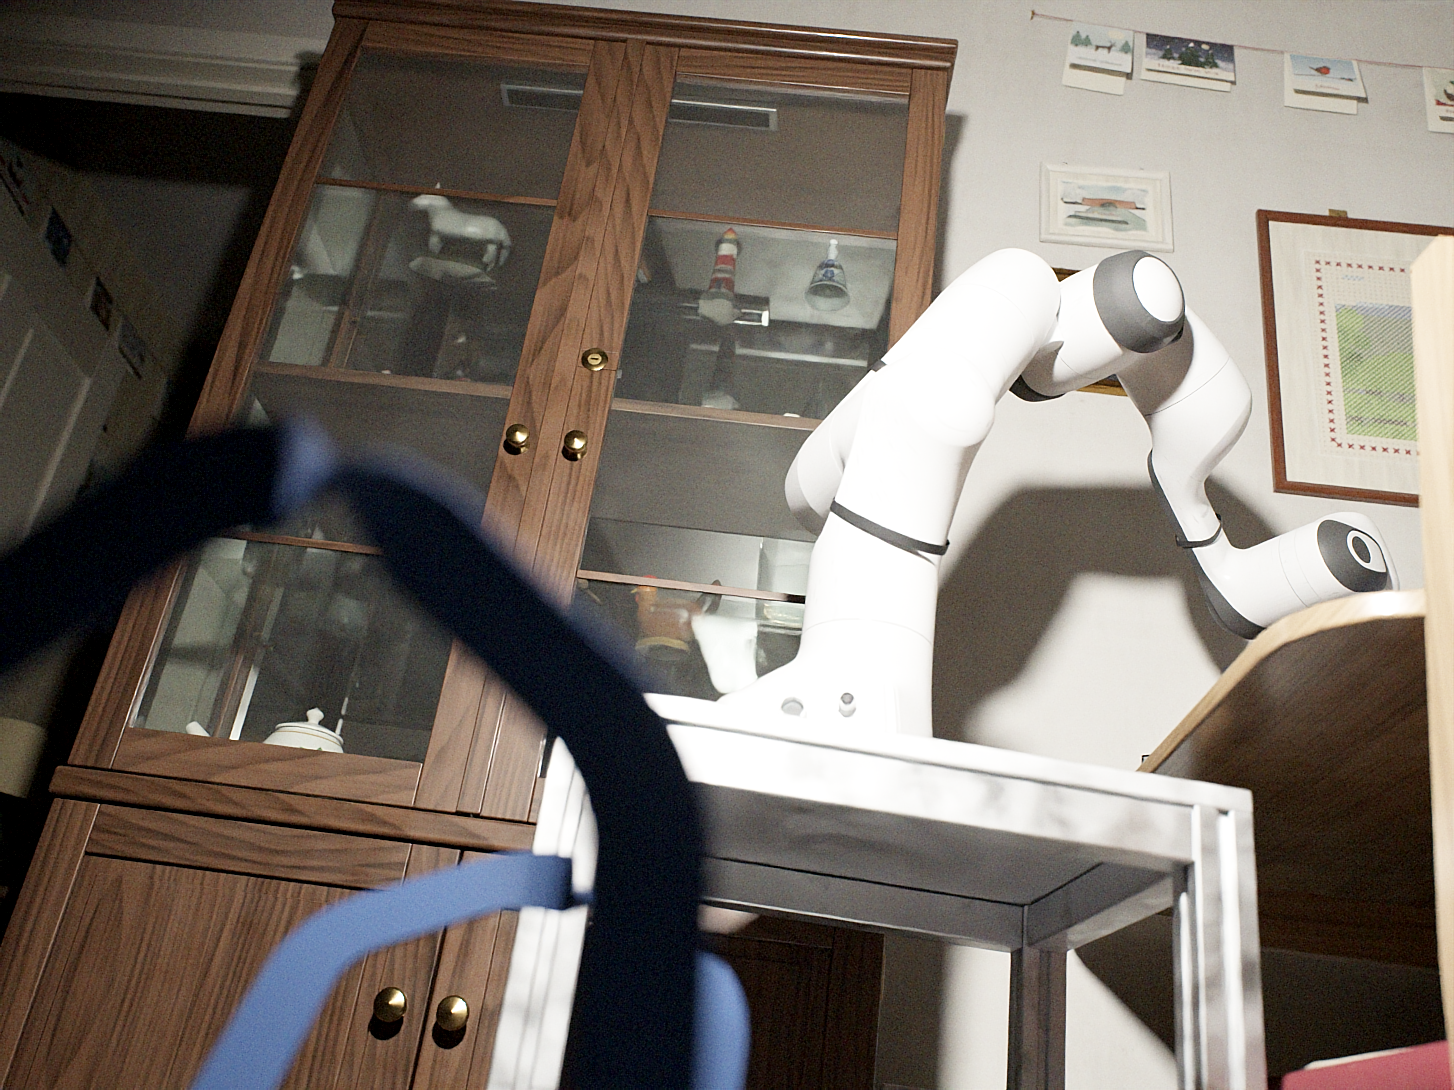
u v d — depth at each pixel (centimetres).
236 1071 43.3
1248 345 203.6
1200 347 139.2
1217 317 206.0
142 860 134.2
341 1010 127.1
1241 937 84.5
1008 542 188.7
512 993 77.7
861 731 87.4
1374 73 228.8
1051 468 194.1
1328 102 224.6
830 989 127.6
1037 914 116.0
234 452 24.5
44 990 128.6
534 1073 76.0
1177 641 181.8
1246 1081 80.7
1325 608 86.9
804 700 100.5
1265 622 150.0
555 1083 75.9
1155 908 98.9
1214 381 139.3
